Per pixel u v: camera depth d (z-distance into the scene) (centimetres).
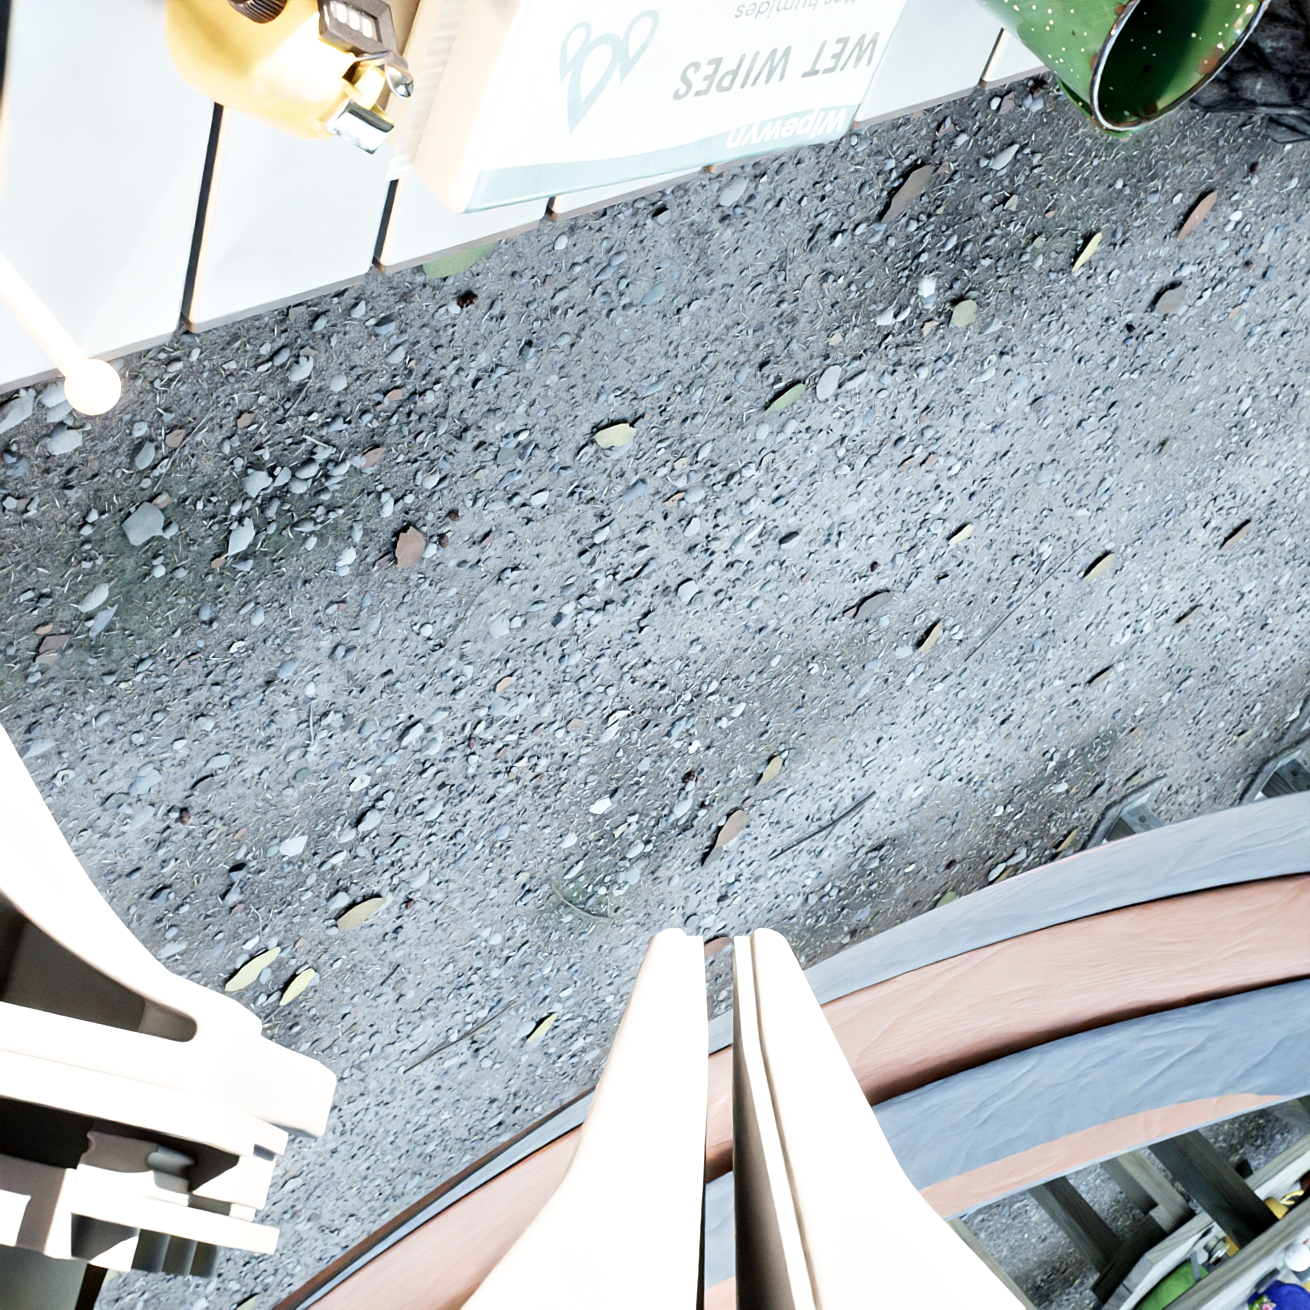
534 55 70.1
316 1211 348.8
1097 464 341.0
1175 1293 604.2
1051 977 153.3
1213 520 387.5
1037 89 255.6
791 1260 12.1
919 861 413.9
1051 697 397.4
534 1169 131.4
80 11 64.5
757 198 237.2
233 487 215.4
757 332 254.9
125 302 73.6
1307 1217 414.1
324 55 63.5
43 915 31.5
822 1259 12.1
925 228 263.0
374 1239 110.0
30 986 32.7
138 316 74.4
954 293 277.3
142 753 236.2
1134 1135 171.5
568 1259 12.0
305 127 65.5
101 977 32.7
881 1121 155.4
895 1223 12.3
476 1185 126.0
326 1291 120.5
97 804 237.6
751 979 14.8
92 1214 30.8
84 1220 31.4
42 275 70.5
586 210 85.5
